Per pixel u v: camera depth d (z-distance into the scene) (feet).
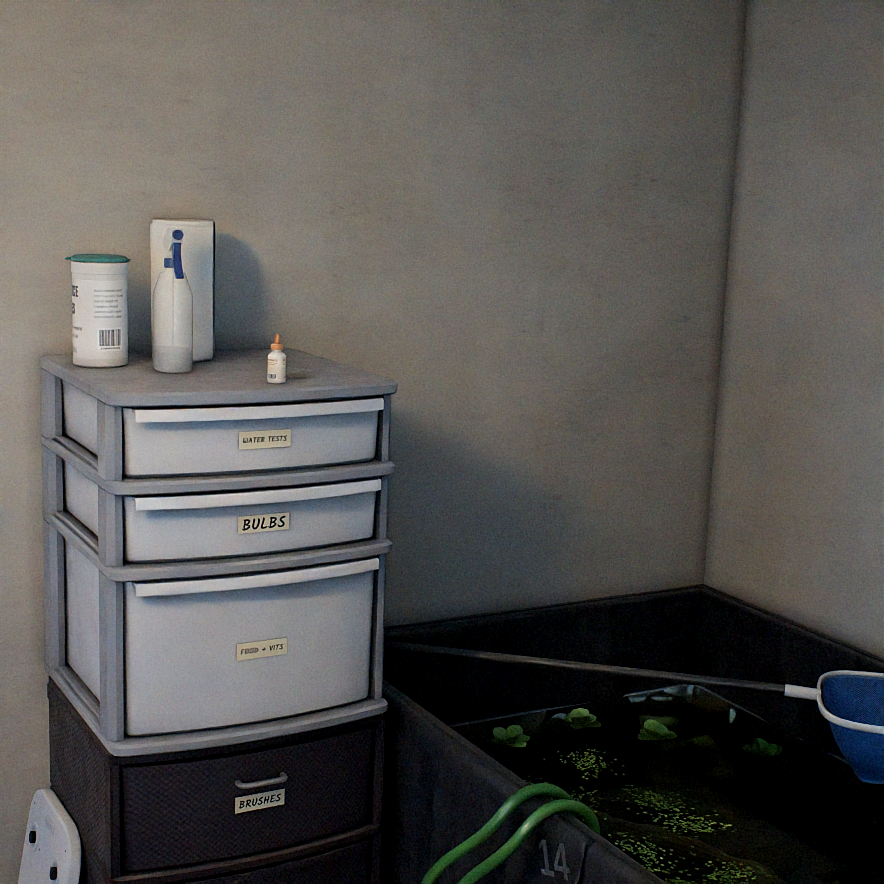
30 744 10.017
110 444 8.136
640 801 10.219
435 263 10.872
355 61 10.252
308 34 10.043
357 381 8.804
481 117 10.832
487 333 11.212
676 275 12.008
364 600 9.086
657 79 11.548
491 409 11.360
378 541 9.058
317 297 10.449
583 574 12.116
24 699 9.935
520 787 8.336
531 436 11.595
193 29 9.642
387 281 10.702
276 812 8.978
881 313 10.759
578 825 7.883
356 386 8.668
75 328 8.943
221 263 10.044
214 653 8.576
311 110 10.159
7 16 9.052
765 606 12.095
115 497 8.183
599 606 11.995
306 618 8.834
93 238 9.575
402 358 10.885
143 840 8.647
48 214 9.403
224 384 8.484
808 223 11.375
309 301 10.424
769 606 12.051
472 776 8.670
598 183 11.457
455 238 10.916
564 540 11.952
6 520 9.642
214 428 8.307
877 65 10.646
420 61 10.500
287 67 10.013
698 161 11.899
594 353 11.746
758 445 12.050
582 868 7.699
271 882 9.046
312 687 8.959
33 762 10.052
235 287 10.127
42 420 9.438
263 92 9.962
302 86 10.093
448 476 11.281
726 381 12.359
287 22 9.953
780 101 11.569
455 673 11.407
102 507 8.282
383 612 9.209
